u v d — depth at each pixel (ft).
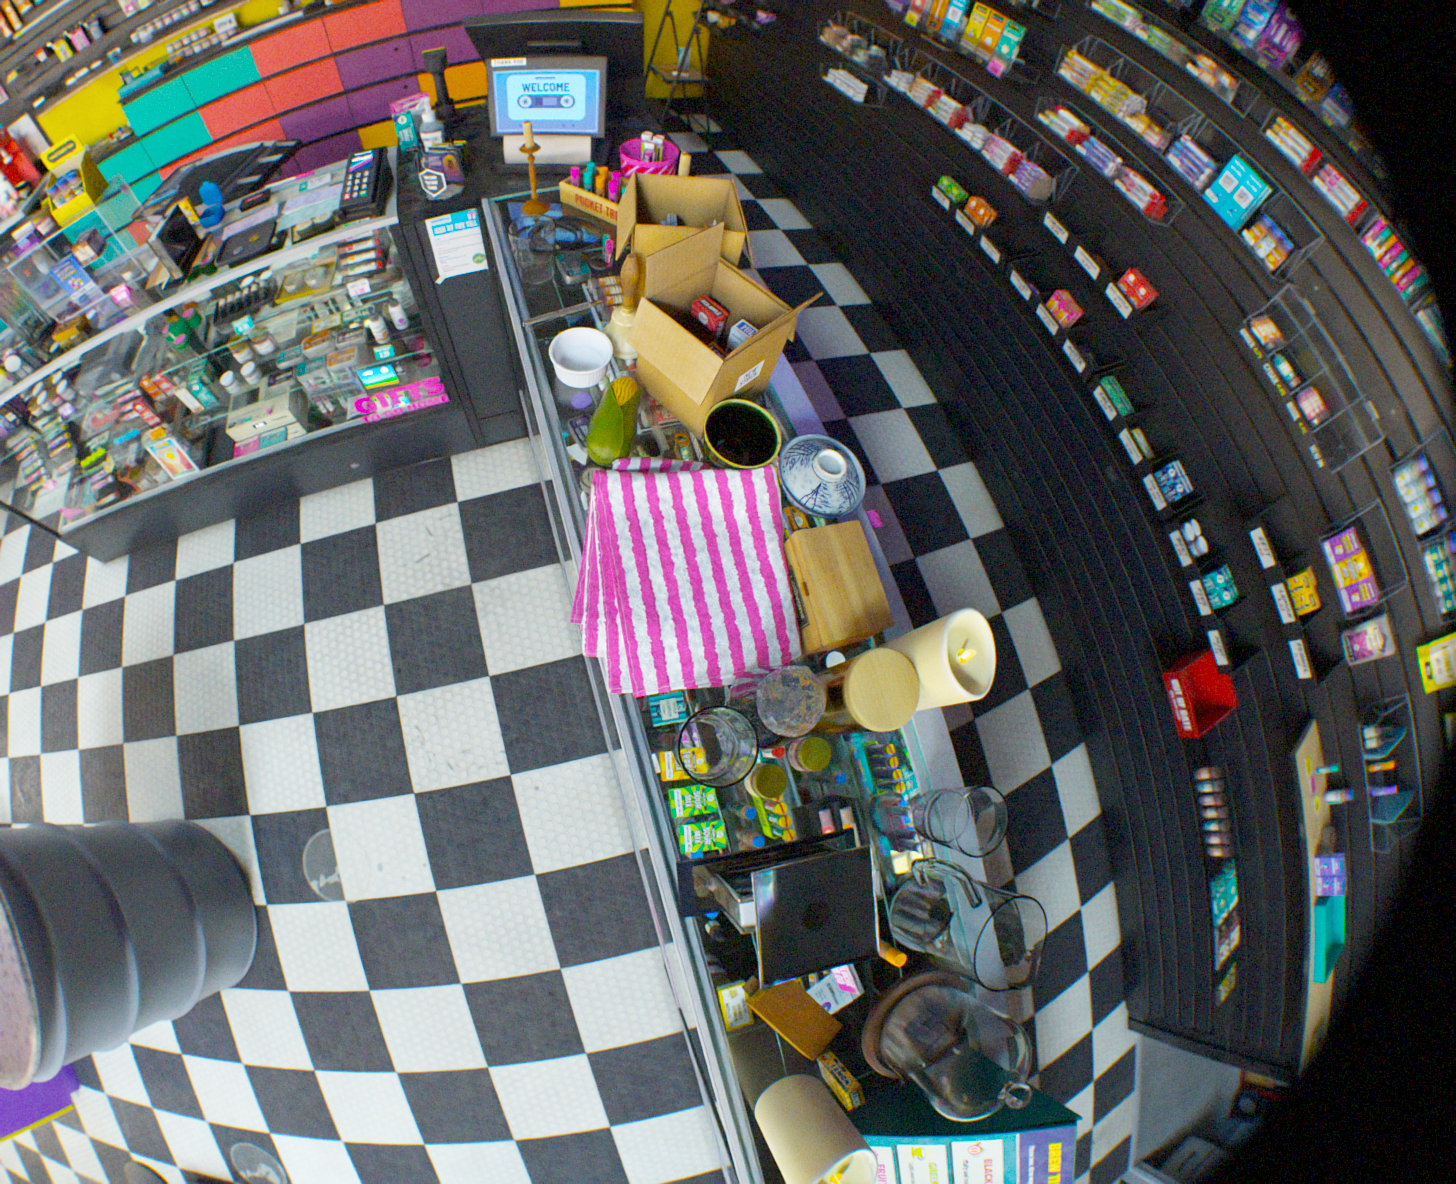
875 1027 1.281
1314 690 1.534
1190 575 2.621
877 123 5.095
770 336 1.855
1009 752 4.410
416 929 4.052
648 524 1.998
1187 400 2.603
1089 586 4.184
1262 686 2.076
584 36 2.498
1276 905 1.436
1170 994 2.311
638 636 1.846
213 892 3.626
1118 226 2.695
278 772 4.605
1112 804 3.823
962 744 4.498
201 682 4.950
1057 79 2.483
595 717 4.804
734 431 2.171
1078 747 4.327
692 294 2.082
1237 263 1.722
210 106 5.612
